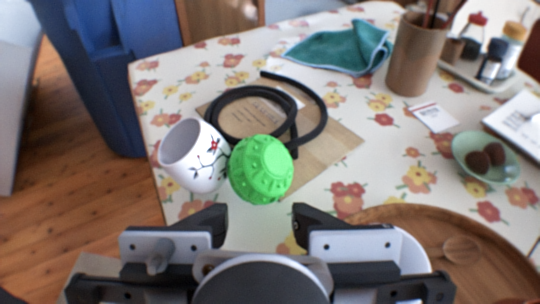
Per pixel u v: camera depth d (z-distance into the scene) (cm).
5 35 93.9
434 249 28.6
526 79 52.7
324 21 72.2
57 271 100.9
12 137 112.4
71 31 92.9
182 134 34.4
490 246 28.7
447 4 213.8
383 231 12.7
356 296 11.3
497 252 28.1
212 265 10.7
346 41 60.5
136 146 135.2
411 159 39.3
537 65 61.4
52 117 169.7
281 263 9.7
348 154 40.4
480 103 46.6
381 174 37.7
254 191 28.7
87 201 123.8
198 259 10.7
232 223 33.6
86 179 132.9
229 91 49.9
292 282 8.9
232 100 49.2
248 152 29.0
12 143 113.8
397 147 41.0
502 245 27.8
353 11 75.8
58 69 214.5
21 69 100.0
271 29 69.2
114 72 107.8
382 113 46.4
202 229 13.1
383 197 35.2
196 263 10.7
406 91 48.3
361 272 11.9
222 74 57.0
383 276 12.0
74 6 85.9
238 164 29.3
